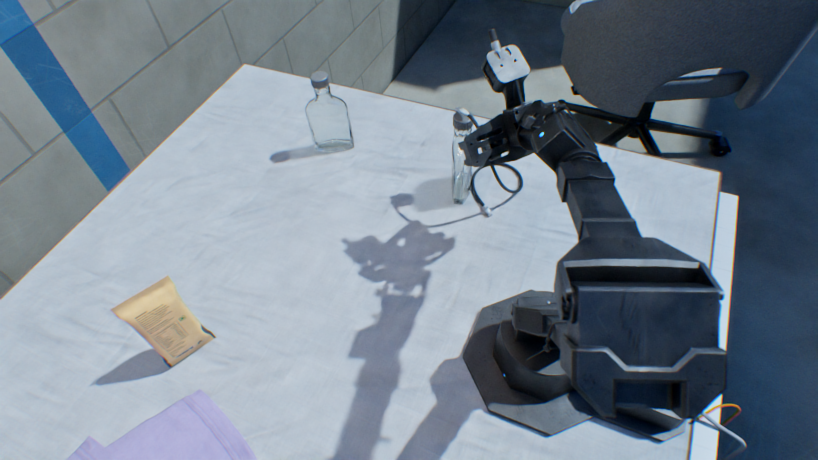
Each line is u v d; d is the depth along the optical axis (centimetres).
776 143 202.9
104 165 118.7
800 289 162.4
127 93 118.4
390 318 80.4
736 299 161.8
